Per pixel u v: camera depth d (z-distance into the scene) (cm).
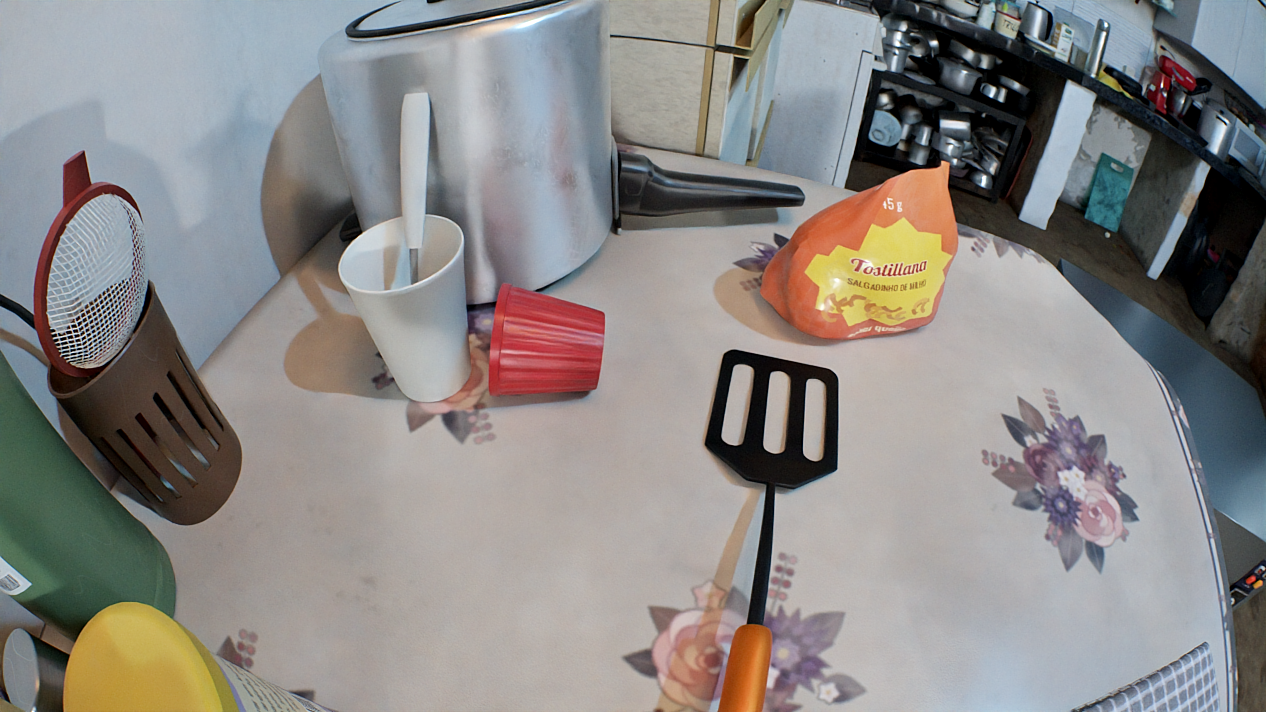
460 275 30.9
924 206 37.0
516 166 34.2
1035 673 22.7
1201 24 117.6
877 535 30.1
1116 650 22.5
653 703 23.1
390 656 23.4
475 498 30.7
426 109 28.7
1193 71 161.9
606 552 29.0
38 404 17.7
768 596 27.5
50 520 12.5
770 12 62.3
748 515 31.0
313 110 39.7
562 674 23.9
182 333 31.7
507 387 33.3
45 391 18.3
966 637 25.0
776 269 41.8
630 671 24.3
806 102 164.9
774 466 32.7
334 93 30.0
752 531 30.3
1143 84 189.0
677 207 48.5
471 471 32.0
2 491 9.3
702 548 29.4
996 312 46.0
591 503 31.1
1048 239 224.5
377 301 27.6
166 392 22.0
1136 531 28.8
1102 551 28.0
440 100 29.1
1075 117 185.9
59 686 8.9
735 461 32.8
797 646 25.4
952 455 34.3
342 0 37.0
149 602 19.2
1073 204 262.3
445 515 29.7
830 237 38.0
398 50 26.4
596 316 34.6
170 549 24.3
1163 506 30.0
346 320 40.3
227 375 33.5
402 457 32.2
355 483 30.4
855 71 152.0
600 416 35.5
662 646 25.4
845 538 30.0
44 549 11.6
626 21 50.3
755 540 29.9
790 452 33.8
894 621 26.2
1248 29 96.2
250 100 32.0
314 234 45.4
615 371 38.3
